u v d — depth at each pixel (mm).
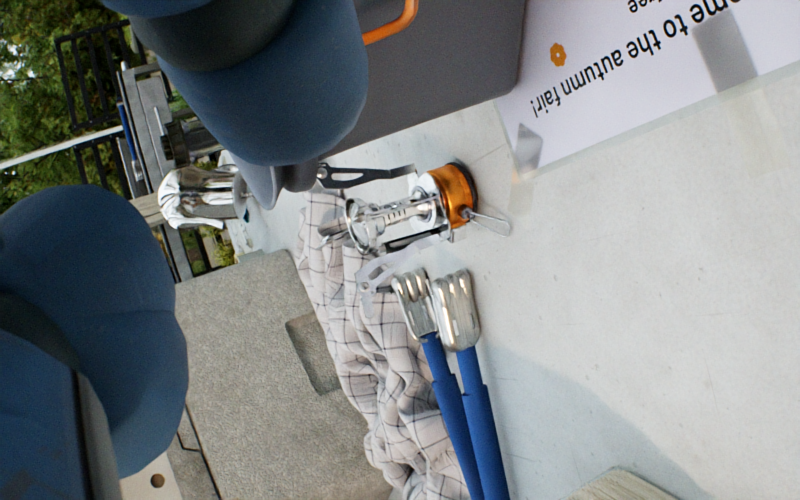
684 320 243
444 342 411
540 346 356
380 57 238
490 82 279
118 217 58
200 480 683
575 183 282
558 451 373
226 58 57
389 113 256
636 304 268
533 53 276
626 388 292
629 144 242
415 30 241
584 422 336
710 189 210
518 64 284
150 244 61
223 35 54
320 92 68
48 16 12412
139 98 2044
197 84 61
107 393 52
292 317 838
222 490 681
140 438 54
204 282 852
